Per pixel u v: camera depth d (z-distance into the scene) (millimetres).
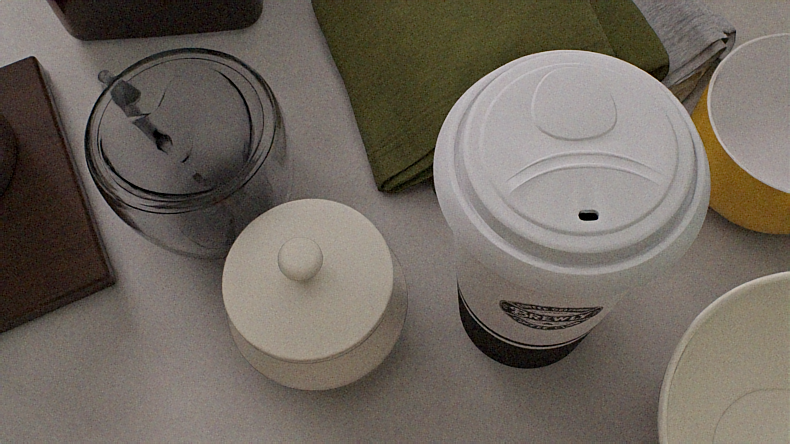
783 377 387
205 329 421
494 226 259
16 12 509
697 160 267
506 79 275
